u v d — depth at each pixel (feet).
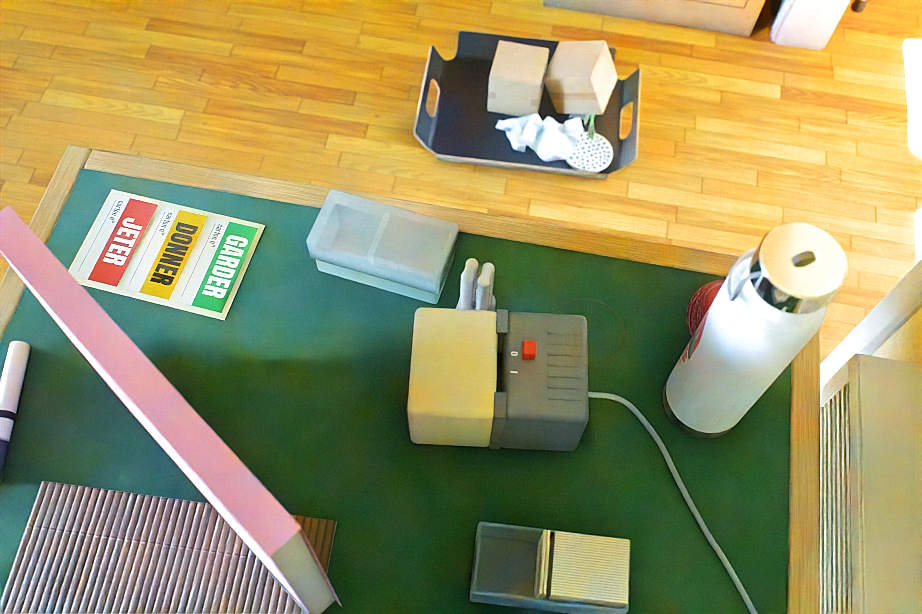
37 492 2.498
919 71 6.273
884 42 6.397
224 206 2.955
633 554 2.443
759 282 1.911
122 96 6.059
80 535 2.431
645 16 6.399
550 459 2.566
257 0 6.495
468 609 2.370
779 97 6.139
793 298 1.862
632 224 5.634
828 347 5.252
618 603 2.215
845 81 6.217
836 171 5.852
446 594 2.387
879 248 5.578
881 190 5.787
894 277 5.482
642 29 6.416
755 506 2.510
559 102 5.910
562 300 2.809
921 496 2.798
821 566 3.002
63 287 1.905
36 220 2.918
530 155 5.851
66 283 1.910
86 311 1.877
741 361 2.123
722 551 2.450
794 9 6.070
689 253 2.895
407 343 2.731
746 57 6.306
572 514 2.493
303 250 2.881
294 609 2.350
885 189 5.791
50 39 6.293
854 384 2.990
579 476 2.544
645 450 2.583
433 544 2.448
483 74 6.170
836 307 5.377
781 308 1.910
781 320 1.969
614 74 5.924
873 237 5.616
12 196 5.665
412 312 2.781
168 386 1.796
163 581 2.378
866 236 5.619
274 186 2.994
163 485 2.514
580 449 2.582
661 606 2.380
